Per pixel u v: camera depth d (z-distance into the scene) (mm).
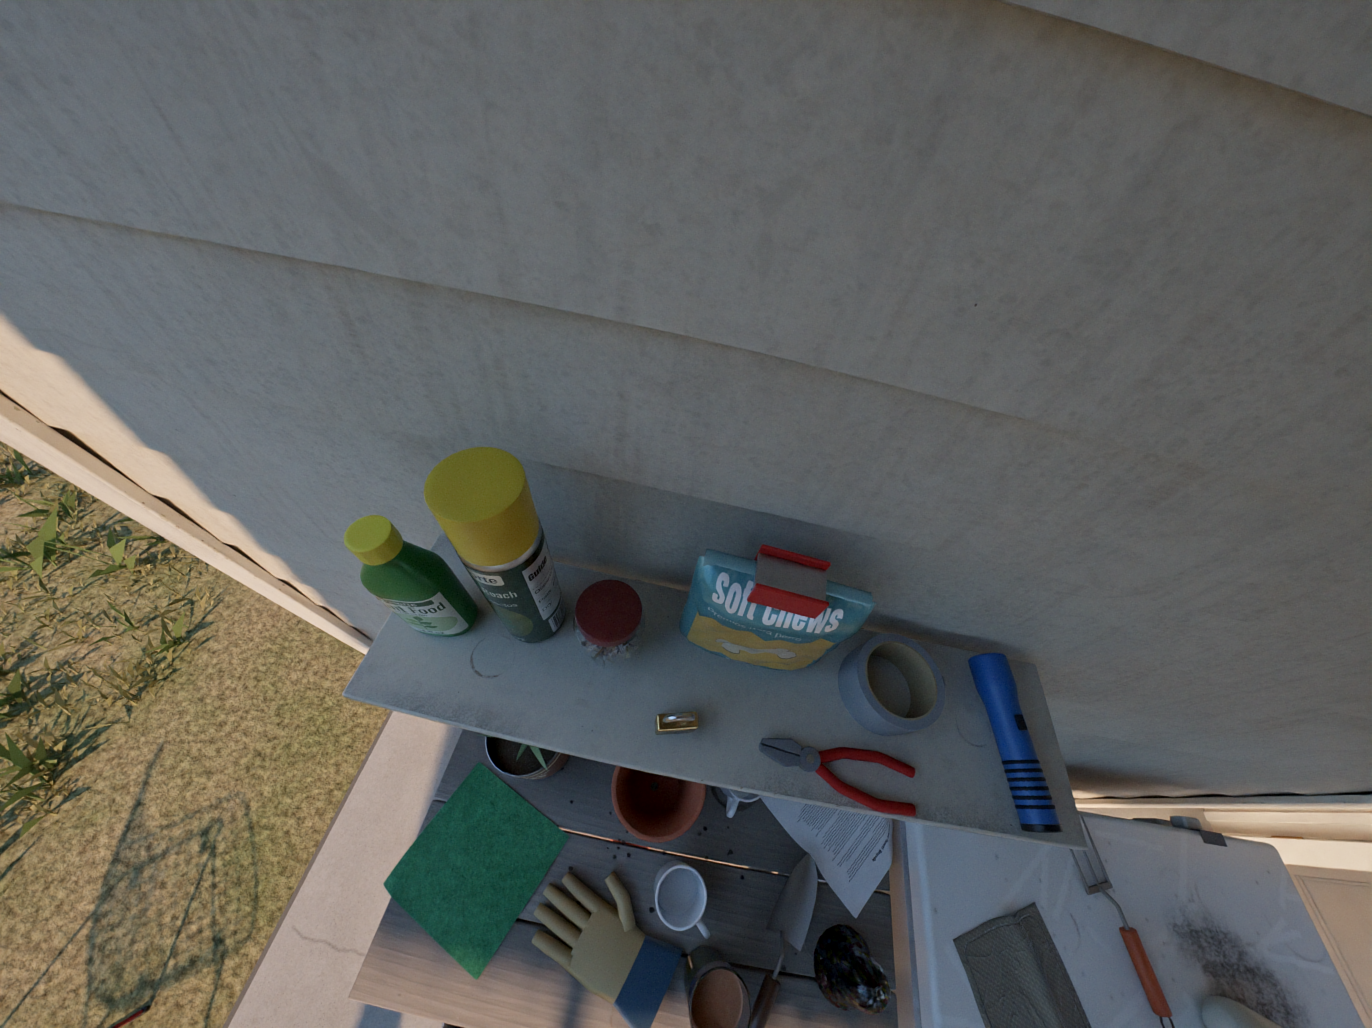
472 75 165
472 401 320
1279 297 175
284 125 187
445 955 610
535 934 628
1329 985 700
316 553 674
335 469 440
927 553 385
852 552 402
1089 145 151
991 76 142
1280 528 282
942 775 419
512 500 263
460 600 401
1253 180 149
